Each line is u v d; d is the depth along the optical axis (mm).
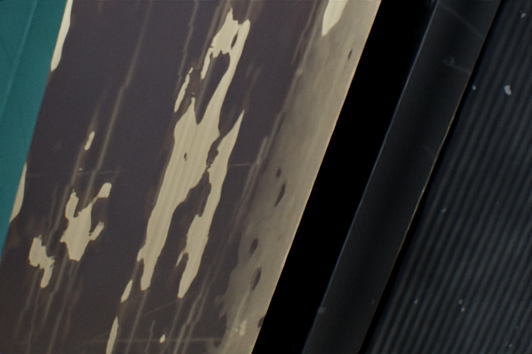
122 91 282
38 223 289
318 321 352
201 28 282
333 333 356
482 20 326
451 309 370
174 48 282
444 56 326
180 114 290
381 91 332
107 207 294
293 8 289
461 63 330
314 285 350
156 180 296
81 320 306
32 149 279
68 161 284
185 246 308
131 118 286
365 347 364
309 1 290
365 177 336
